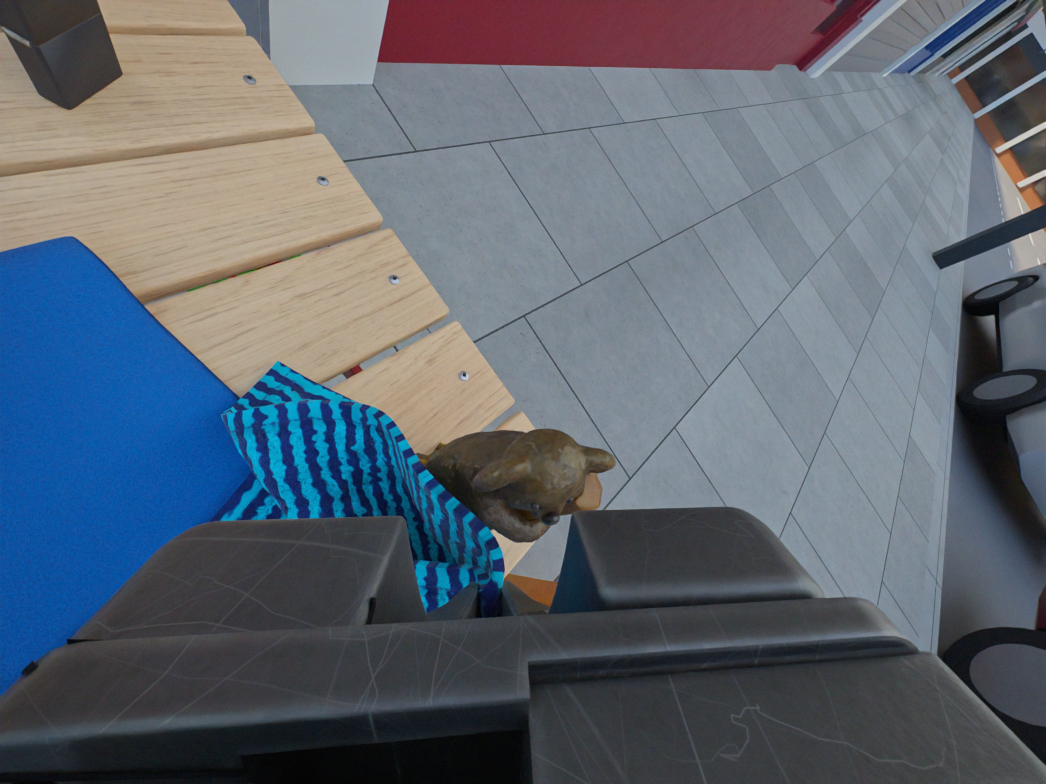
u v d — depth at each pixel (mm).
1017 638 1909
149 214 200
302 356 214
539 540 1018
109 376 166
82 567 146
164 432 171
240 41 256
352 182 264
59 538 146
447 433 242
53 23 172
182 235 204
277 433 165
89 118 200
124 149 205
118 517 155
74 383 160
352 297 239
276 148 245
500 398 268
